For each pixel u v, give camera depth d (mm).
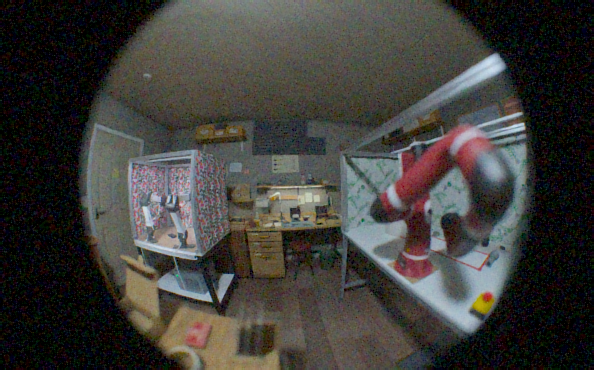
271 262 1525
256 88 1338
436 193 928
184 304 760
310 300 1176
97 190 447
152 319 124
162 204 992
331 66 1054
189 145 1956
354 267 1779
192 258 729
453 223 348
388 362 319
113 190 697
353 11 462
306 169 2249
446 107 1156
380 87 1298
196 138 1776
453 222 349
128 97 652
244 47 747
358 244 884
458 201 698
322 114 2097
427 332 433
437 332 379
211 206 1024
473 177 140
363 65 996
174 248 737
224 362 114
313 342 634
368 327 716
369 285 1317
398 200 393
